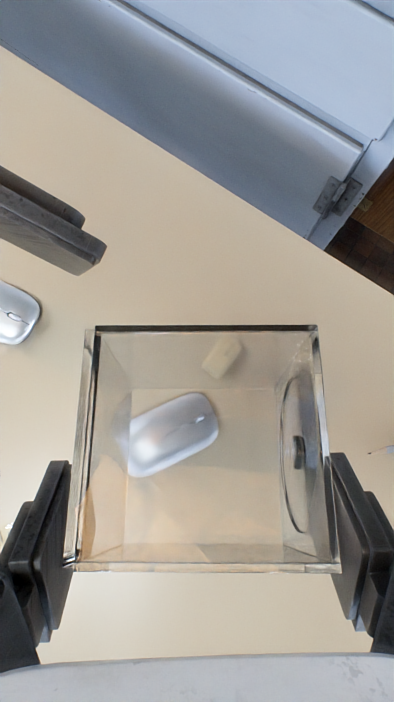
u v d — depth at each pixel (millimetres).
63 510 129
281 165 655
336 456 139
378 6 415
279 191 710
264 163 674
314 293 491
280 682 78
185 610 418
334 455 140
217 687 77
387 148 541
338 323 485
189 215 504
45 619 117
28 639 92
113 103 771
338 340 481
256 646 414
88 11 618
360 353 479
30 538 112
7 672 82
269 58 519
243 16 493
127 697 76
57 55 748
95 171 509
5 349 461
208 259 494
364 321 487
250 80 567
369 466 454
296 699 75
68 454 442
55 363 461
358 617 119
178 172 514
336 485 130
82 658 405
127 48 635
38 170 506
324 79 501
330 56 474
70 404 453
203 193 510
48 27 699
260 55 523
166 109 701
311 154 602
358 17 424
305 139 586
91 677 79
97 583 419
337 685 77
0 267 480
